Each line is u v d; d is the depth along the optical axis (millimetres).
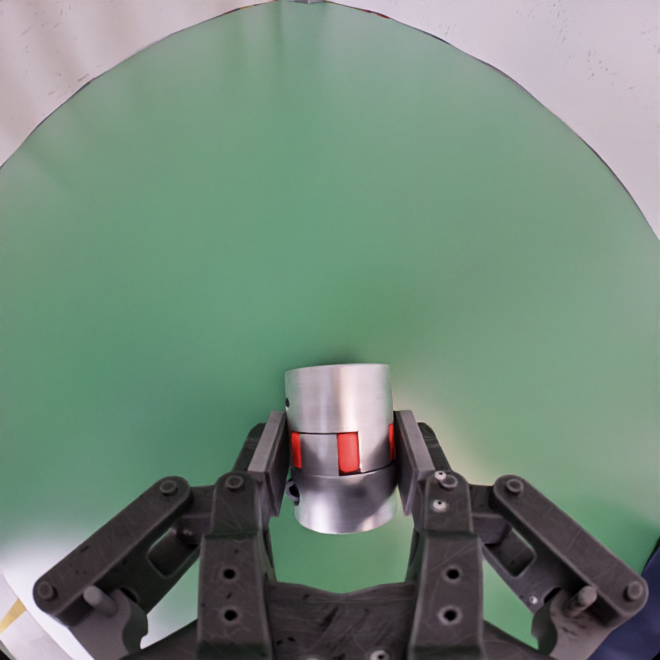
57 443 106
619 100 123
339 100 174
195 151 156
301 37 210
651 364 138
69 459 105
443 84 194
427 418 124
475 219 152
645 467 116
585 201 171
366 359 129
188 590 94
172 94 176
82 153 159
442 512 55
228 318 131
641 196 177
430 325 135
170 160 154
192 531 59
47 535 87
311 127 164
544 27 126
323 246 142
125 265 135
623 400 130
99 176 151
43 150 164
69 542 89
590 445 122
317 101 173
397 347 131
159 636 78
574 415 126
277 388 124
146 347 125
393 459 95
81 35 124
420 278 140
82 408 114
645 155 140
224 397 122
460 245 147
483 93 198
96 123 170
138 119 168
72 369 118
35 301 126
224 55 197
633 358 138
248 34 214
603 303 147
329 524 77
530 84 207
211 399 121
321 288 136
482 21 172
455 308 138
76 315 126
